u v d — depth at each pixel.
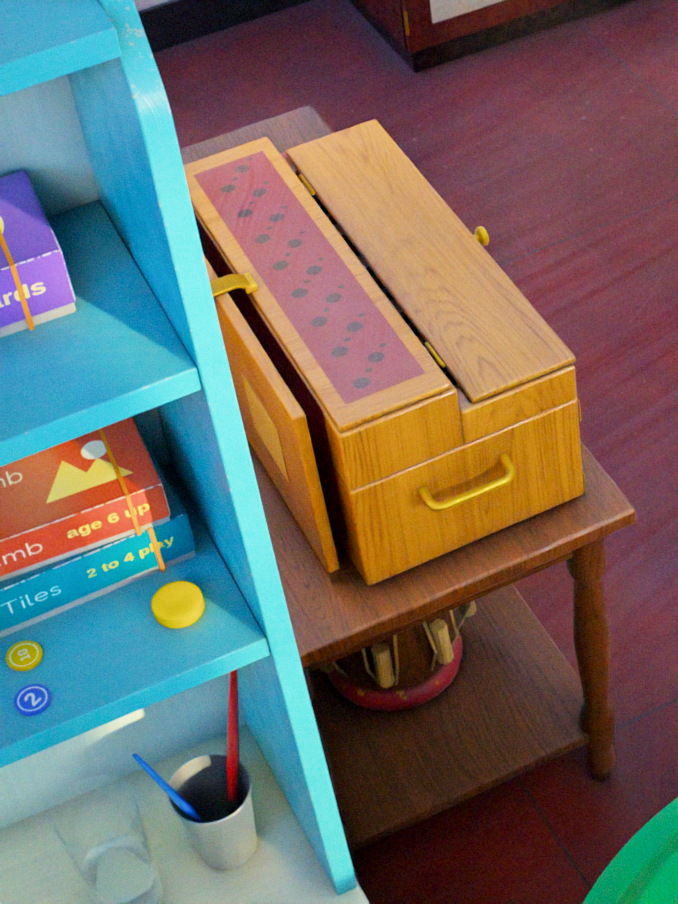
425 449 1.828
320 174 2.121
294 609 1.896
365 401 1.785
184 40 3.683
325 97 3.507
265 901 1.453
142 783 1.546
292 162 2.147
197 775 1.473
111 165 1.114
